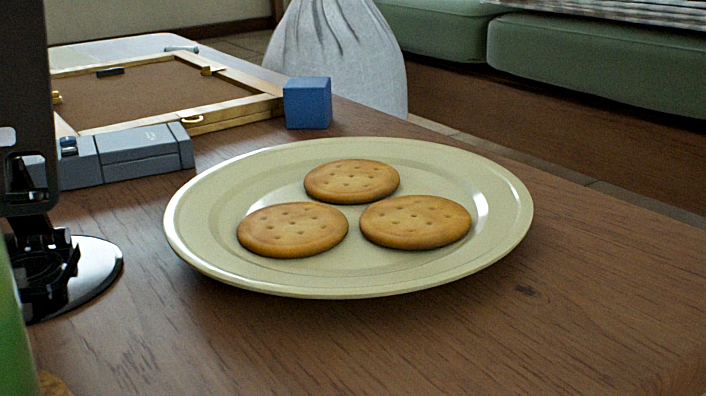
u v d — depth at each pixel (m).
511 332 0.271
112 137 0.459
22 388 0.206
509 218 0.332
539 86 1.102
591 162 1.004
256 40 3.210
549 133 1.059
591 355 0.256
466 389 0.241
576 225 0.356
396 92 1.192
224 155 0.481
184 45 0.882
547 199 0.388
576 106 1.001
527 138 1.102
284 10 3.498
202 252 0.313
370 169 0.406
